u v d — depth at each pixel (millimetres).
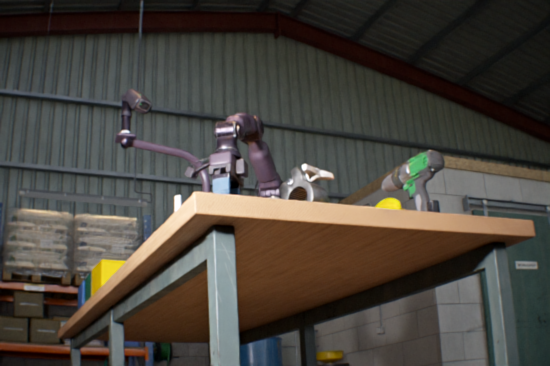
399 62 12597
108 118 9981
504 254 1408
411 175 1621
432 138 12608
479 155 12830
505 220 1373
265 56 11612
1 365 7879
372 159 11782
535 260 5993
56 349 7168
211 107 10797
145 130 10173
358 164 11633
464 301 5549
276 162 10946
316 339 7269
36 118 9516
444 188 5861
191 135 10501
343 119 11836
